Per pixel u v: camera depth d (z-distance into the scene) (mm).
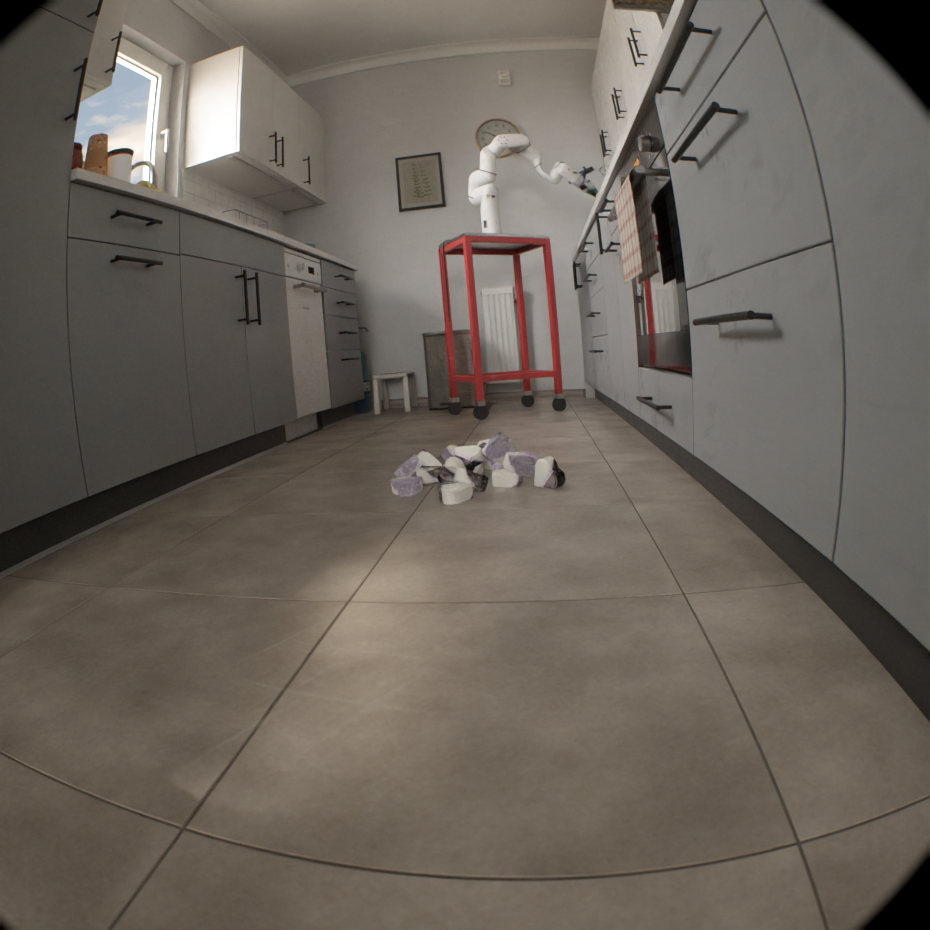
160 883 277
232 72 2128
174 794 379
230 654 629
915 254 268
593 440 1904
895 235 289
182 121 2202
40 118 795
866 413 393
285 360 2252
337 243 3498
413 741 460
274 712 510
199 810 363
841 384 437
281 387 2214
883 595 362
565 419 2492
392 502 1291
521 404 3287
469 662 589
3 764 369
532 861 308
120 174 1150
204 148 2252
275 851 327
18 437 908
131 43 1714
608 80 2332
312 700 532
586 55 2879
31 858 263
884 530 367
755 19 368
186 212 1481
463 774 411
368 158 3321
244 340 1905
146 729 468
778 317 571
